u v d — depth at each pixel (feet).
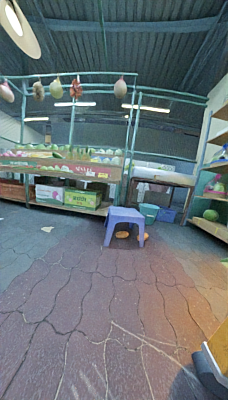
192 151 14.262
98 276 1.438
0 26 6.418
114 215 2.168
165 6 4.932
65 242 2.123
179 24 5.215
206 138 3.580
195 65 6.163
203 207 4.698
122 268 1.658
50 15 5.624
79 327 0.812
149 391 0.551
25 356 0.597
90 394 0.521
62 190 3.648
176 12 5.026
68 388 0.527
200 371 0.581
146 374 0.598
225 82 3.721
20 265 1.335
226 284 1.438
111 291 1.236
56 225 2.817
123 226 3.483
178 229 3.880
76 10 5.368
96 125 14.672
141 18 5.248
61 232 2.495
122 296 1.188
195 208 5.264
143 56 6.772
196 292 1.299
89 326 0.834
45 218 3.154
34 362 0.582
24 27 2.282
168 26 5.267
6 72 8.698
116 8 5.118
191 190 3.981
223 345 0.525
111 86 4.989
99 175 3.353
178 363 0.655
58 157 4.161
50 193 3.707
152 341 0.768
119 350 0.695
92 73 2.855
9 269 1.222
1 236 1.851
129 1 4.930
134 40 5.991
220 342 0.540
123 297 1.176
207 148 4.767
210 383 0.573
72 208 3.671
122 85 2.626
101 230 2.955
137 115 5.189
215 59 6.312
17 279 1.123
